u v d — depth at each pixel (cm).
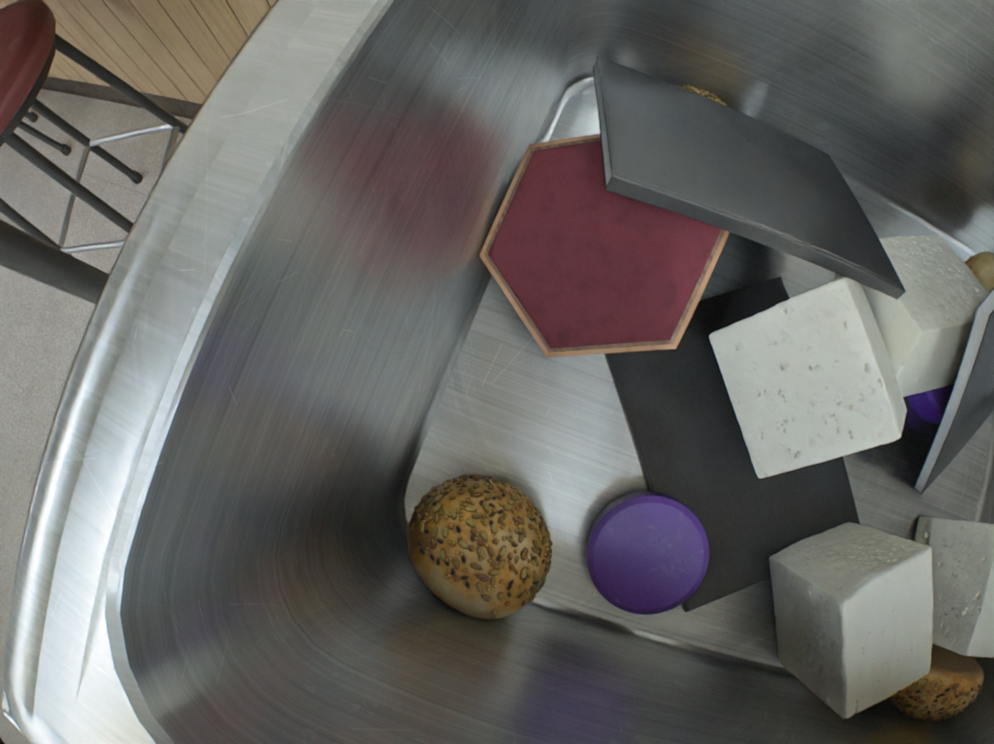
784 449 30.3
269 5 64.2
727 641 35.4
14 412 102.3
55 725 9.5
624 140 28.4
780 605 34.0
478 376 39.8
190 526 13.6
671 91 35.5
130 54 88.6
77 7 72.3
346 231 17.3
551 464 38.4
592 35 39.3
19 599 10.1
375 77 15.0
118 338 11.6
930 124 31.8
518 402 39.4
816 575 29.8
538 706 21.0
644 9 35.7
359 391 24.0
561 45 37.2
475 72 22.8
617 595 33.5
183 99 105.4
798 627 31.3
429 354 34.0
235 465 15.3
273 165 12.5
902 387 32.4
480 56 22.6
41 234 78.2
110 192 113.1
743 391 32.1
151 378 11.4
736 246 41.5
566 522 37.6
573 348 35.0
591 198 34.1
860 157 39.5
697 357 38.8
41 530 10.5
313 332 17.6
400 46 15.5
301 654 17.8
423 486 38.3
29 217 113.2
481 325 40.6
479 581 28.3
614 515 34.4
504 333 40.4
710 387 38.3
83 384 11.3
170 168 12.4
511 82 28.8
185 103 108.4
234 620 15.8
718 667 33.2
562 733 19.1
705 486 36.9
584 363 39.8
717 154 31.0
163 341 11.6
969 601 26.9
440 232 27.1
